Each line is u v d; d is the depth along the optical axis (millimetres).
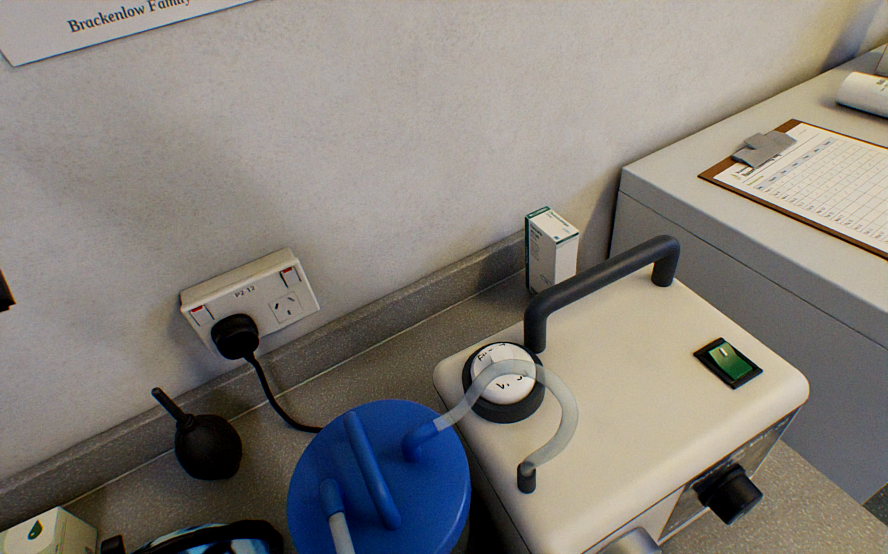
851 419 536
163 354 497
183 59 366
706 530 428
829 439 573
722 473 352
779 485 448
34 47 319
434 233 597
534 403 338
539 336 369
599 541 295
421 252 603
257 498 496
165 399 428
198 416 470
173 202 420
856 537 411
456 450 304
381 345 627
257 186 450
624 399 345
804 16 741
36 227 378
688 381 350
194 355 516
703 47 662
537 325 360
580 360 374
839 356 517
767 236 550
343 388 584
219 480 516
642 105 663
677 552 418
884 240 520
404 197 543
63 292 414
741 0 649
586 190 703
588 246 786
